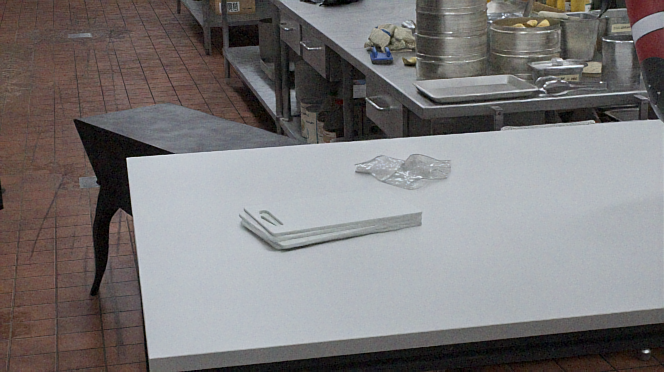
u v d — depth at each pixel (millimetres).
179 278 2359
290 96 6385
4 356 4250
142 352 4251
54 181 6353
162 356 2013
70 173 6493
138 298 4741
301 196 2856
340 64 5038
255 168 3100
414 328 2096
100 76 9020
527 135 3347
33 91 8565
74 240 5431
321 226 2537
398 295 2244
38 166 6646
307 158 3179
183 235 2606
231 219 2703
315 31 5095
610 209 2699
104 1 12943
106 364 4164
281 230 2518
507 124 3985
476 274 2336
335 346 2062
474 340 2106
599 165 3041
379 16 5325
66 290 4844
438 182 2936
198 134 4368
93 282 4785
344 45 4655
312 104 5970
